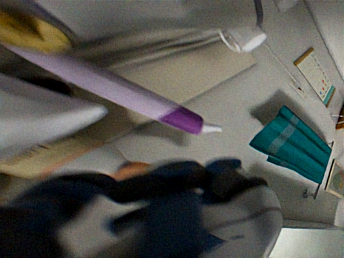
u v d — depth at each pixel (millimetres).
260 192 91
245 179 101
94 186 83
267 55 566
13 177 190
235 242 64
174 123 197
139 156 279
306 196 638
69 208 71
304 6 874
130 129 265
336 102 1103
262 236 78
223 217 70
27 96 129
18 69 156
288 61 670
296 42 748
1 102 119
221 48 408
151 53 270
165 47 283
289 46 693
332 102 1037
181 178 90
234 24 166
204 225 63
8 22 107
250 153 450
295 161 521
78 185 78
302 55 772
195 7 130
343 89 1286
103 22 101
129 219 82
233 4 151
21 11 124
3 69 152
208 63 376
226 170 102
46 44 128
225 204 79
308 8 912
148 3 110
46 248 56
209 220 66
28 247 54
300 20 812
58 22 104
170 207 55
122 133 258
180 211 55
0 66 147
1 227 54
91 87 155
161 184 83
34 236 57
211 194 108
